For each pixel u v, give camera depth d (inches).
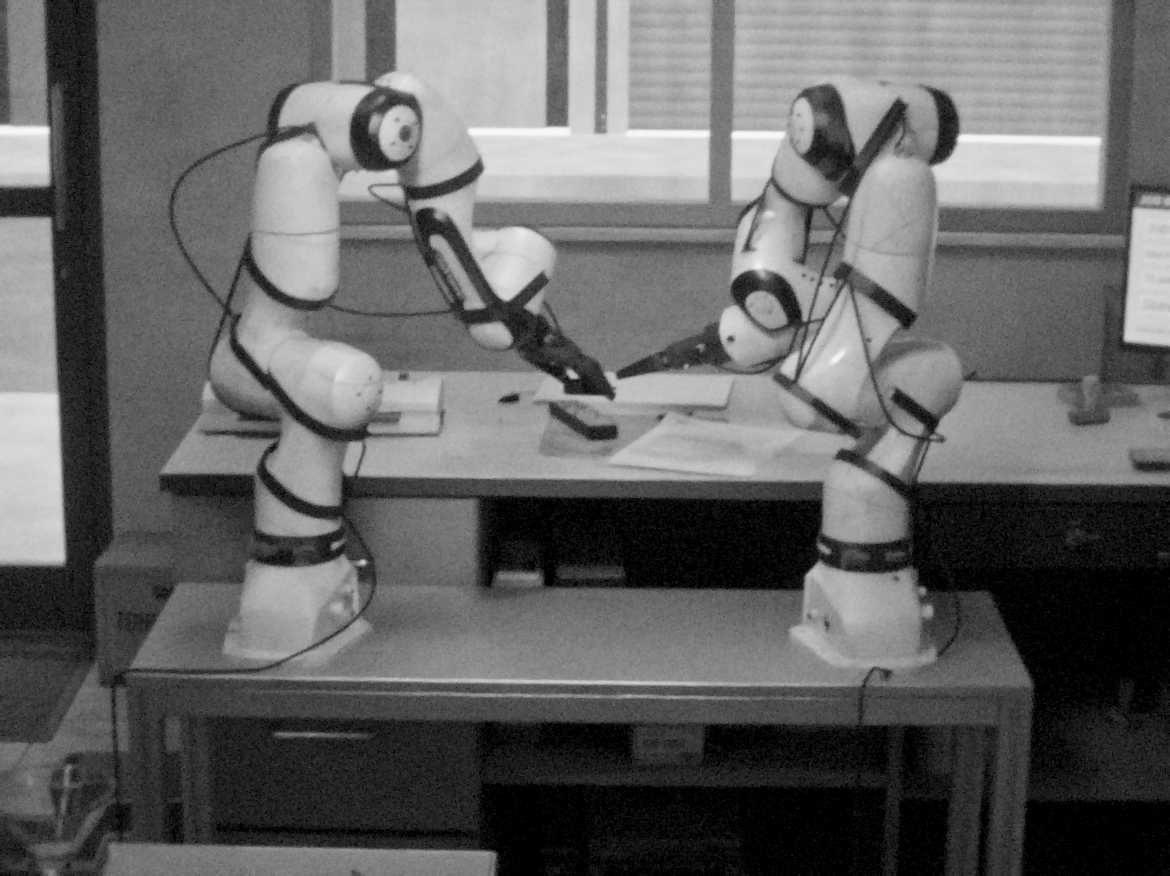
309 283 121.01
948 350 124.22
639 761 143.72
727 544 162.72
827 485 124.22
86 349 213.04
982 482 135.84
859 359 120.28
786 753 145.74
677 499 162.06
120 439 214.30
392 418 143.63
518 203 209.91
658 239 207.84
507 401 153.46
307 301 121.45
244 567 138.12
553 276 210.16
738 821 157.01
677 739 143.56
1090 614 163.42
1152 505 136.92
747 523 162.36
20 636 219.24
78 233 210.61
